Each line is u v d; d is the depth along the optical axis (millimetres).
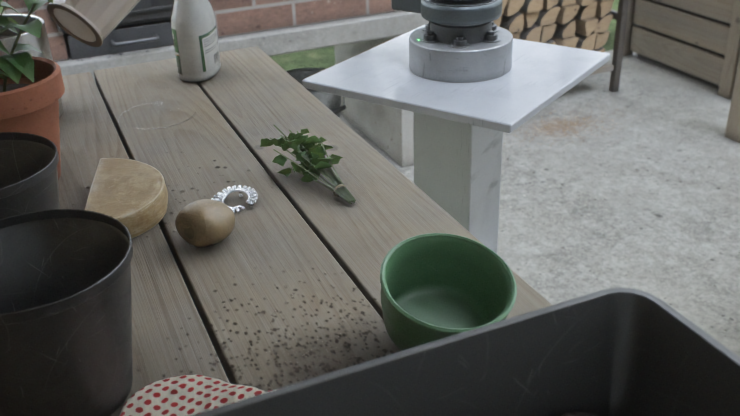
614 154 2915
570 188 2692
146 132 971
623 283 2190
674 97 3389
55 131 834
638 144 2984
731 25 3255
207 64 1117
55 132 834
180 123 993
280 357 587
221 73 1155
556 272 2248
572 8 3229
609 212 2539
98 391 516
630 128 3117
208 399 537
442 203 1252
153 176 796
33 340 468
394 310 550
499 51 1124
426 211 774
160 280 682
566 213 2543
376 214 772
